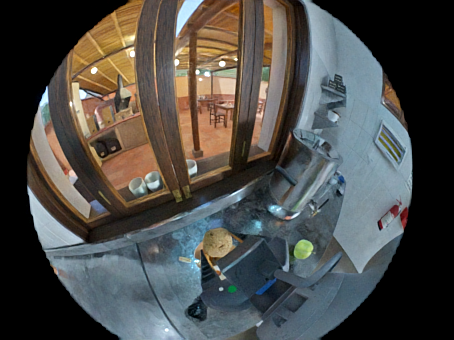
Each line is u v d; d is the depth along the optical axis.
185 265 0.343
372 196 0.405
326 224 0.438
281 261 0.094
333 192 0.620
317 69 0.294
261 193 0.639
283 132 0.623
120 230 0.349
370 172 0.438
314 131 0.789
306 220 0.485
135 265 0.288
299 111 0.476
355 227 0.622
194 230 0.469
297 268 0.301
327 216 0.477
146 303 0.159
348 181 0.779
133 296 0.161
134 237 0.337
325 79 0.389
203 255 0.188
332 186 0.670
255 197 0.617
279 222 0.496
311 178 0.298
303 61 0.271
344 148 0.756
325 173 0.261
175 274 0.306
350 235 0.682
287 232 0.450
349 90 0.381
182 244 0.413
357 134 0.527
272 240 0.138
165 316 0.134
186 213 0.430
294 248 0.381
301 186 0.339
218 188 0.585
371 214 0.383
